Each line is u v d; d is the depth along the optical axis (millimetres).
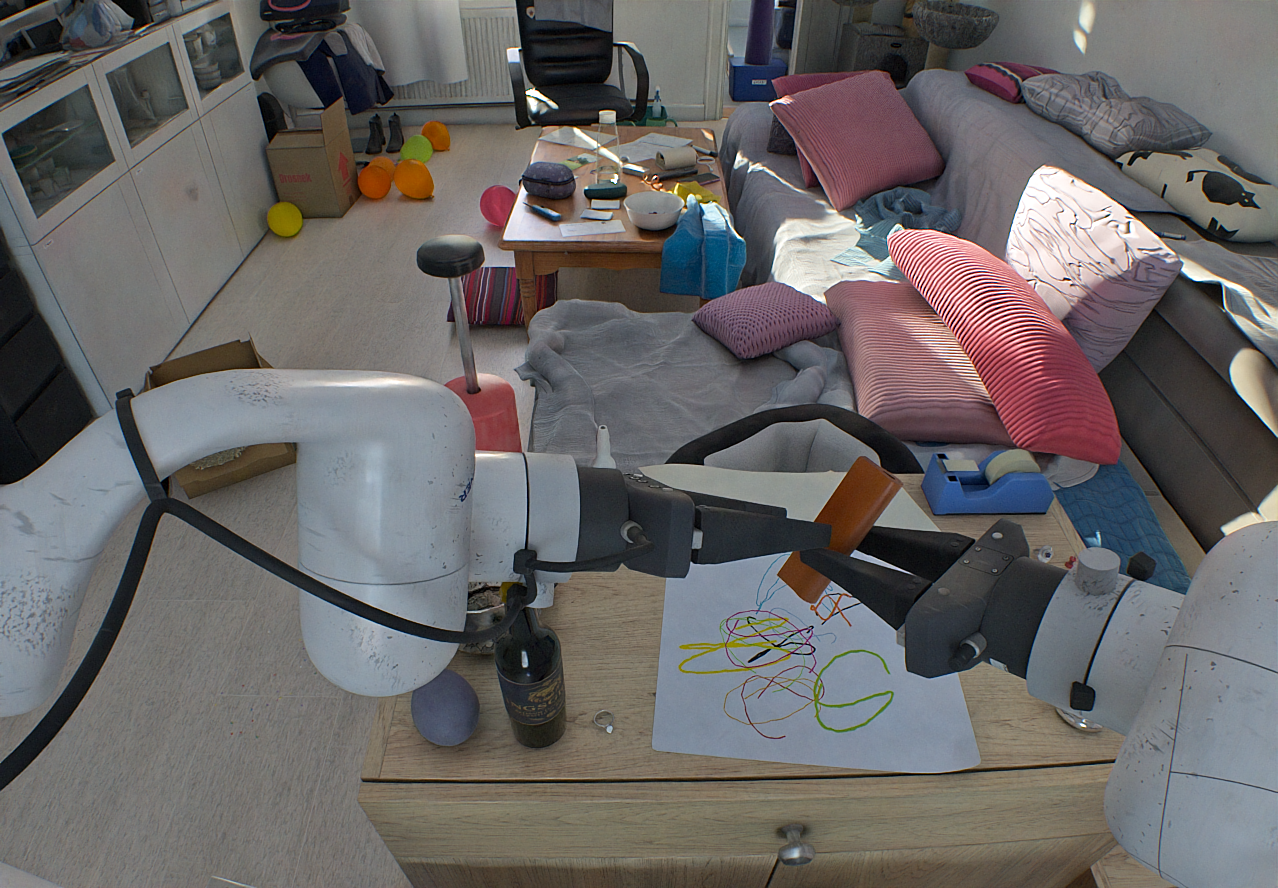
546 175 2557
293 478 2207
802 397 1684
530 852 706
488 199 3392
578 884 772
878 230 2411
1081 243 1587
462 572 327
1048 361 1452
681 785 635
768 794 628
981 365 1541
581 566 358
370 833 1441
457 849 700
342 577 296
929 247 1687
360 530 290
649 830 669
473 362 714
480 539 382
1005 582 372
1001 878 804
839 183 2558
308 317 2904
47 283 2059
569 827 662
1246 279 1500
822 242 2406
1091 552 342
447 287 3072
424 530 299
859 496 456
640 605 775
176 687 1675
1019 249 1796
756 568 811
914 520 865
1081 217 1600
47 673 236
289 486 2181
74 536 226
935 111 2624
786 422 1409
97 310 2276
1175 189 1819
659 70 4544
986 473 867
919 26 3166
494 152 4301
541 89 3535
